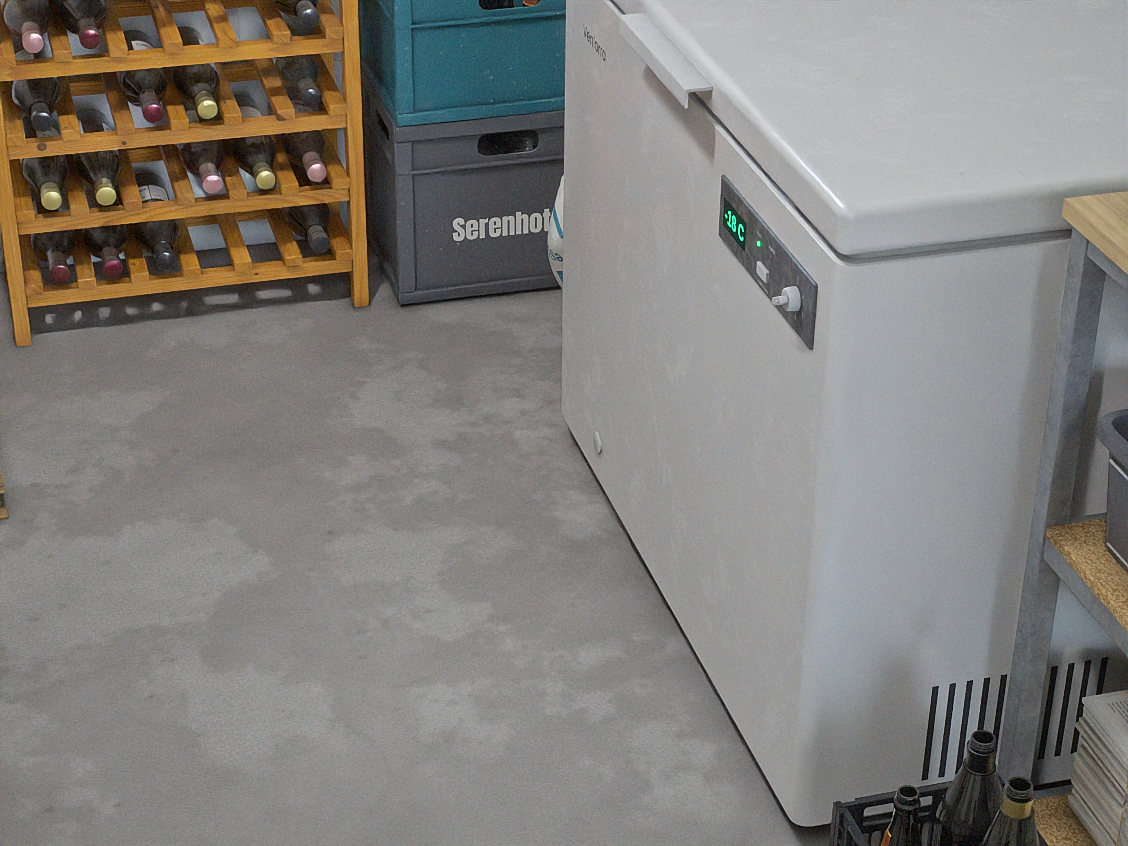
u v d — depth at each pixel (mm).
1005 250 2313
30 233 3665
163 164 3984
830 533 2436
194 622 3063
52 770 2783
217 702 2907
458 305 3905
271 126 3689
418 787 2762
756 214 2487
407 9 3618
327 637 3036
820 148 2367
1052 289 2354
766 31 2677
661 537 3035
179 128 3636
